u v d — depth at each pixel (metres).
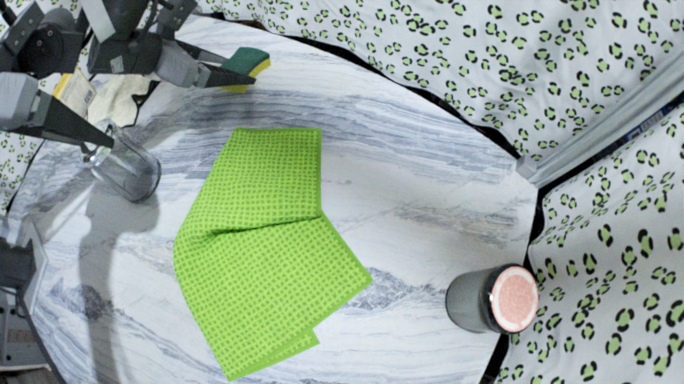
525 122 0.347
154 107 0.304
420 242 0.308
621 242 0.179
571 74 0.233
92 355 0.169
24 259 0.136
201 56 0.279
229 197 0.267
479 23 0.251
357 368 0.248
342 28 0.365
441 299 0.289
